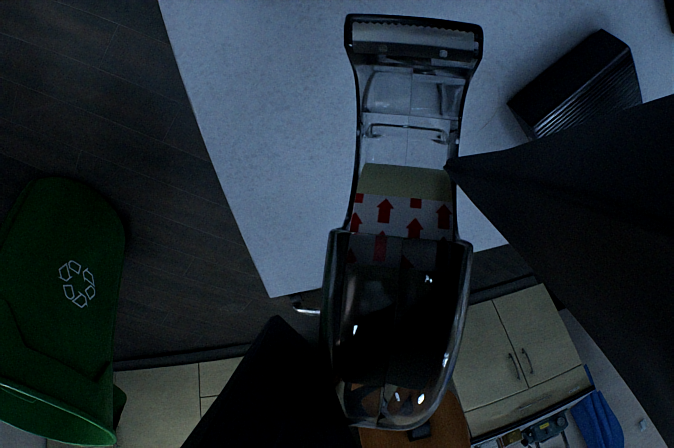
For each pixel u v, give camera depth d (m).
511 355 1.740
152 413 1.739
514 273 2.061
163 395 1.814
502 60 0.221
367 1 0.182
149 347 1.946
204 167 1.168
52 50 0.716
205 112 0.217
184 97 0.971
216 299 1.703
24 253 0.778
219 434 0.052
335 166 0.269
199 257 1.474
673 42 0.201
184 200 1.248
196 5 0.164
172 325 1.808
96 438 0.921
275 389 0.071
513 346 1.801
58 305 0.781
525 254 0.064
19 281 0.719
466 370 1.761
